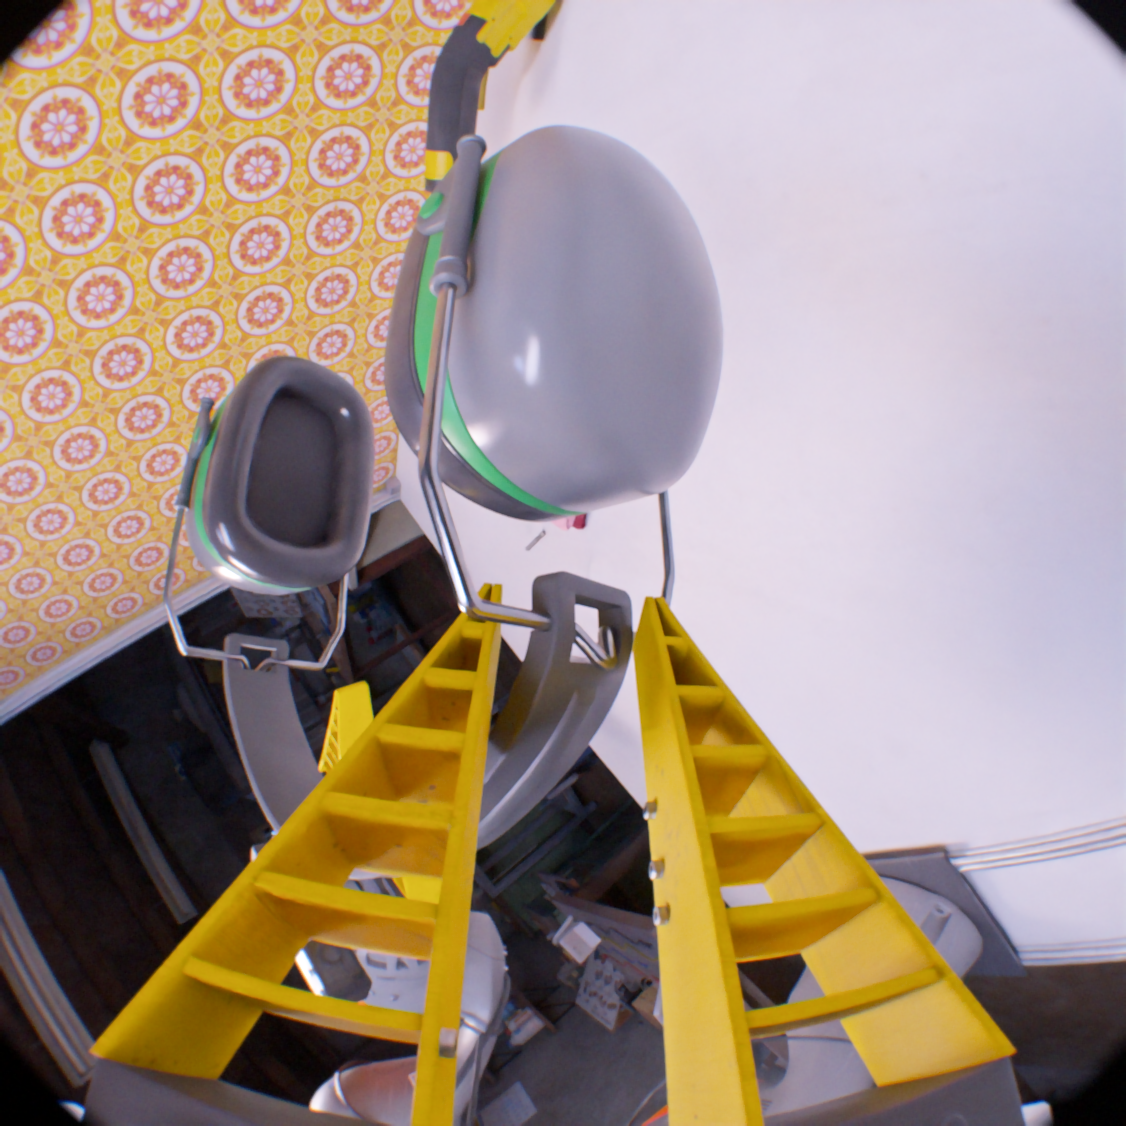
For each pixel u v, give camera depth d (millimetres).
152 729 3212
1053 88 144
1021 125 173
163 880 2087
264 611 2270
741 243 360
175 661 3029
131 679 3320
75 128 231
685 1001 54
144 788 2971
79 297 358
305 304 603
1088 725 290
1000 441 284
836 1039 364
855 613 443
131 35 201
